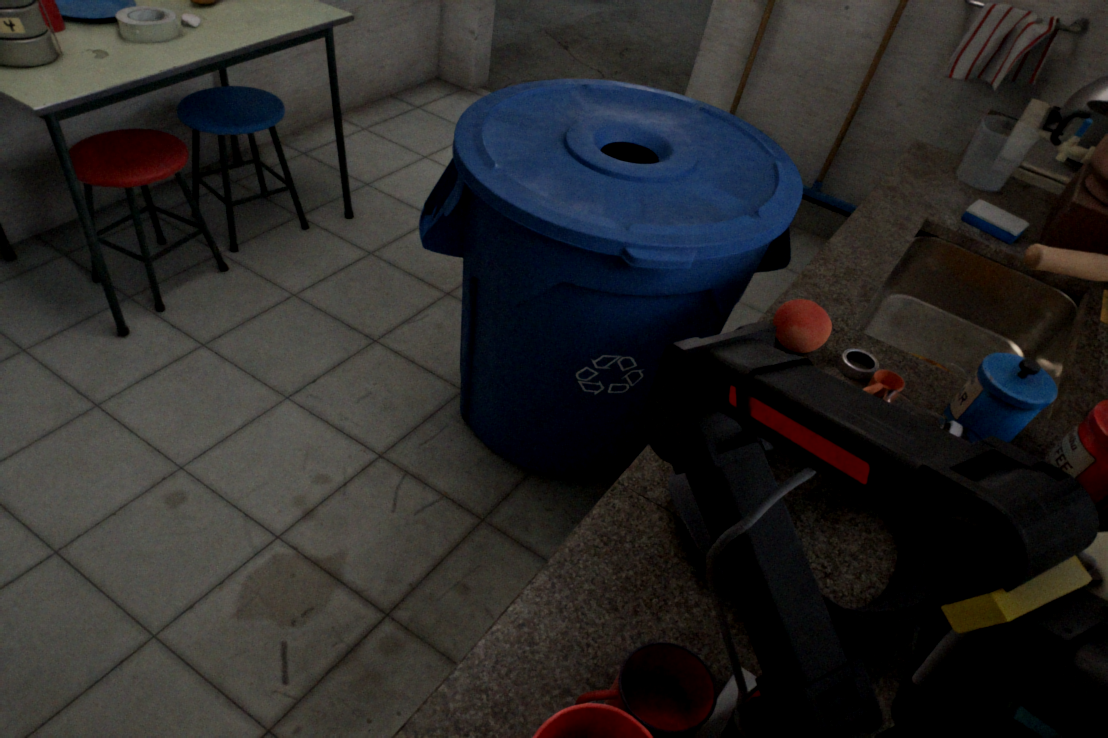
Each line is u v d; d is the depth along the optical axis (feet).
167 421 6.215
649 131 5.132
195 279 7.531
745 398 1.695
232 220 7.693
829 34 8.262
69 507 5.513
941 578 1.298
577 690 2.259
